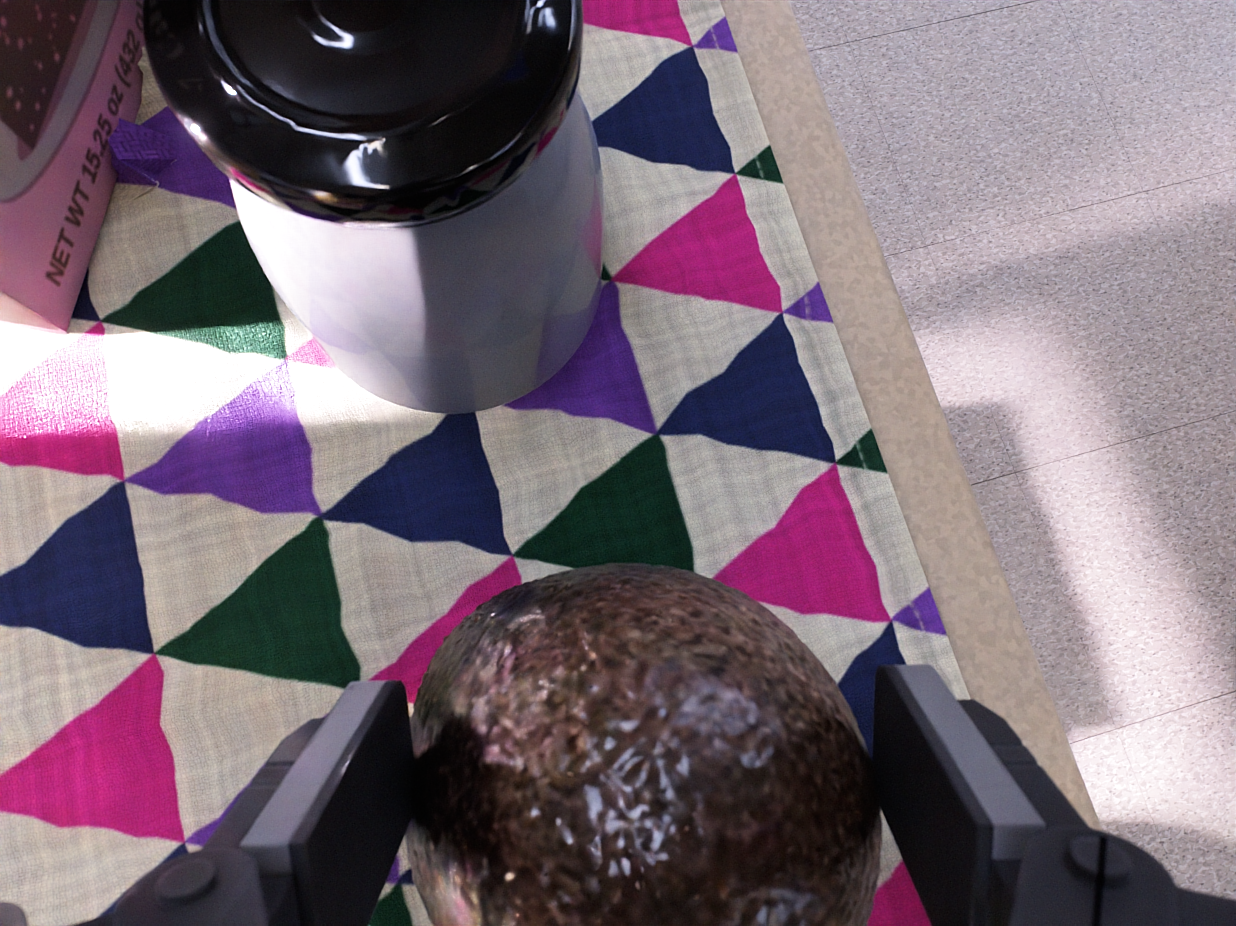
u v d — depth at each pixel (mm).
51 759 180
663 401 206
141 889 80
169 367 201
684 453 203
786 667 116
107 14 195
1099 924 71
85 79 191
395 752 118
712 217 218
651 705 105
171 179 209
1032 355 1045
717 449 204
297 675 187
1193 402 1043
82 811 179
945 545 203
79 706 183
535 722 108
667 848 97
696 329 210
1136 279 1076
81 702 183
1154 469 1021
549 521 198
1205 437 1034
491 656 124
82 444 195
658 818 98
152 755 182
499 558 195
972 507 206
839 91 1113
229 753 183
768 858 99
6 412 196
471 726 115
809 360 210
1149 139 1123
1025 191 1095
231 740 183
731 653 113
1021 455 1015
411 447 200
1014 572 983
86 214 199
